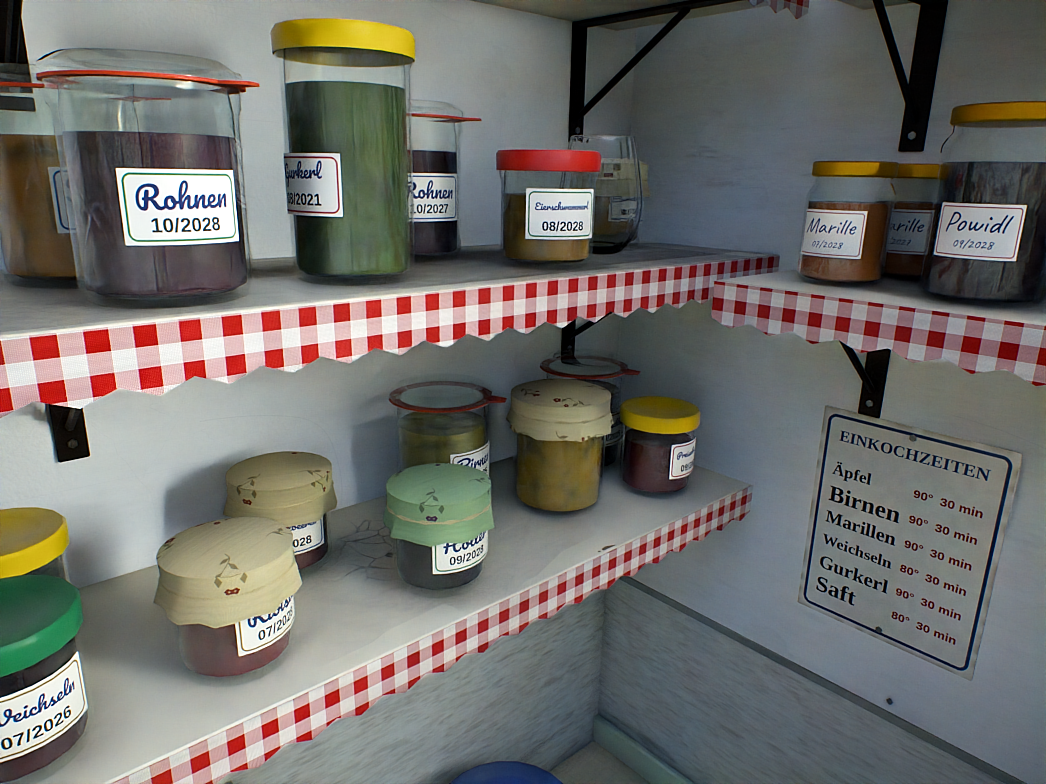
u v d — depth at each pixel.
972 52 0.696
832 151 0.809
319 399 0.784
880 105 0.765
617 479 0.922
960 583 0.784
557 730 1.204
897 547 0.828
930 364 0.773
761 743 1.022
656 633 1.135
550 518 0.814
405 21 0.752
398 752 0.976
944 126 0.724
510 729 1.122
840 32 0.781
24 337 0.372
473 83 0.823
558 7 0.819
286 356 0.468
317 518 0.670
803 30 0.810
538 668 1.135
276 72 0.679
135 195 0.416
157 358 0.417
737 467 0.974
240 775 0.822
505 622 0.664
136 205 0.417
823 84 0.804
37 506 0.629
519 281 0.587
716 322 0.958
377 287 0.542
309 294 0.506
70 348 0.387
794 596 0.944
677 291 0.723
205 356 0.434
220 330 0.437
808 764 0.971
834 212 0.640
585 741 1.266
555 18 0.878
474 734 1.070
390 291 0.525
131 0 0.592
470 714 1.054
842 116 0.795
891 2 0.724
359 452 0.832
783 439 0.916
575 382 0.842
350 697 0.565
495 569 0.707
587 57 0.925
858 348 0.602
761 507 0.957
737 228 0.912
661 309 1.021
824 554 0.897
